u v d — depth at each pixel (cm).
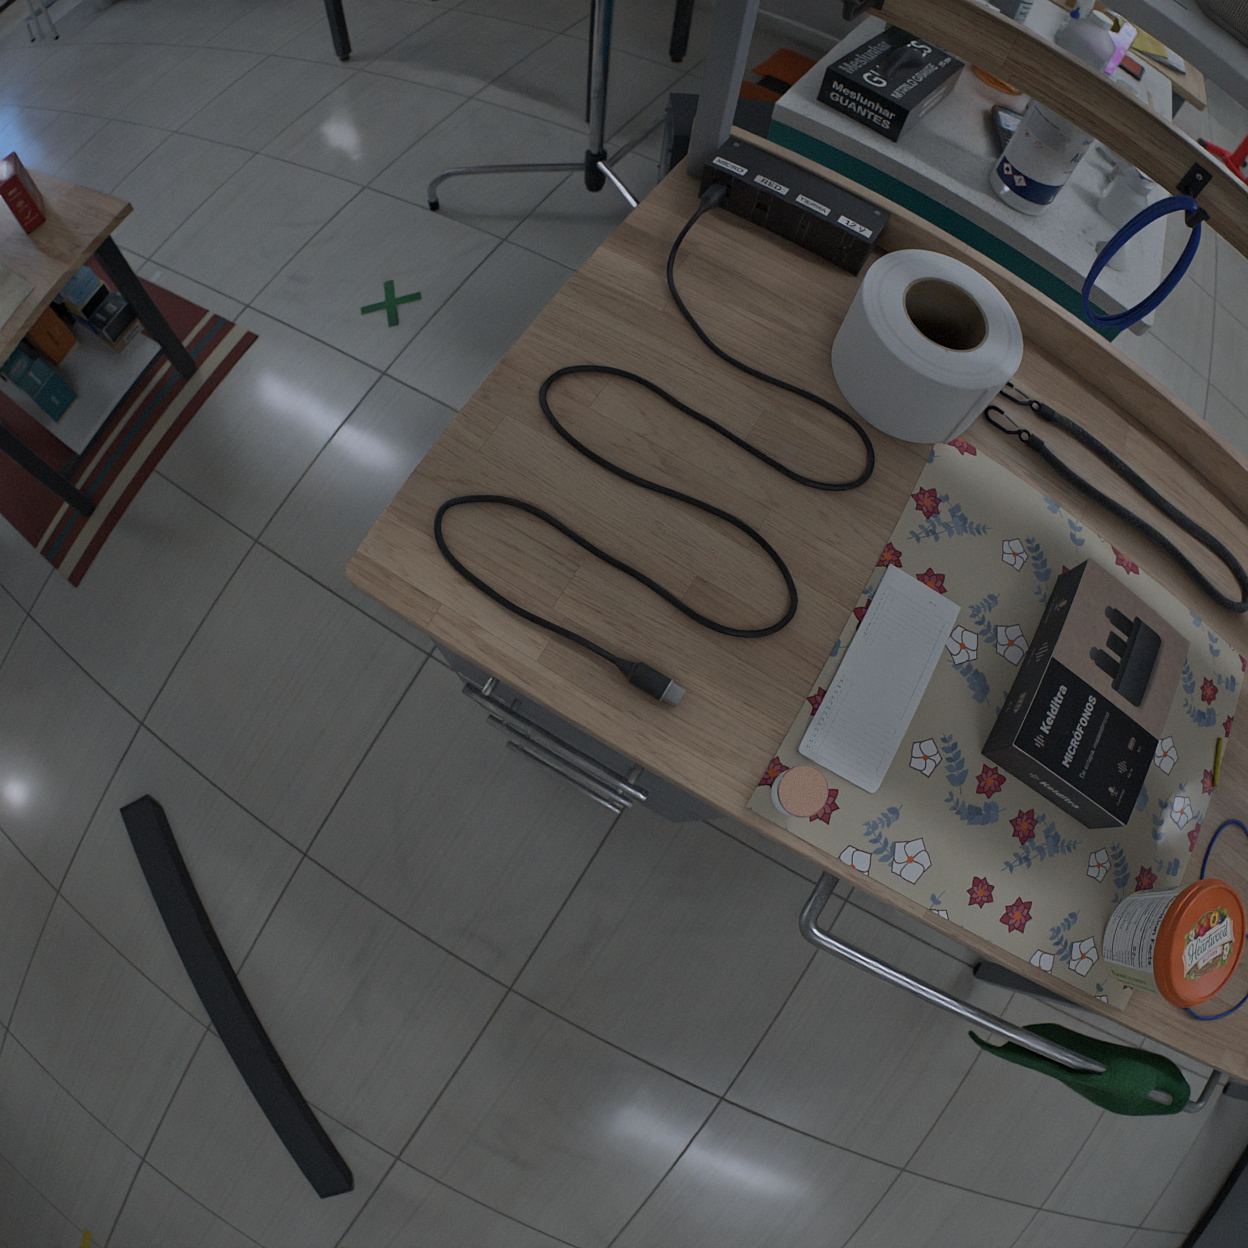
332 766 146.0
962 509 69.1
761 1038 139.0
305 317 168.4
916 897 60.9
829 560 67.1
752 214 74.3
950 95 85.5
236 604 151.9
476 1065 134.5
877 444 70.1
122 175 180.4
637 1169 131.0
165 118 187.3
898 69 77.2
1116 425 73.3
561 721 94.1
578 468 67.7
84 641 147.6
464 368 166.8
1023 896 61.3
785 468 68.2
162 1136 123.3
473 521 66.0
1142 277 79.9
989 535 68.7
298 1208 122.6
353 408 163.3
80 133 186.9
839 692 64.1
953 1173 132.3
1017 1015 141.5
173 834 140.2
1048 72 41.1
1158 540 69.3
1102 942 60.6
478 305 171.0
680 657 64.4
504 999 138.2
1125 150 43.0
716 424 68.8
